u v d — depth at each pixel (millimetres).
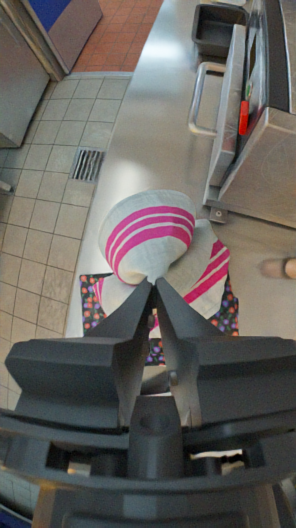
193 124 292
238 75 236
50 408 51
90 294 403
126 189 418
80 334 416
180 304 91
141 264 129
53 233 1384
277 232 385
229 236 395
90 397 53
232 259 393
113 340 61
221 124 257
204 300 372
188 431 54
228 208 371
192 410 51
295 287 378
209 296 370
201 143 406
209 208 400
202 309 369
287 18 139
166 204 218
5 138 1253
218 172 293
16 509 1355
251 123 182
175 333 73
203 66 294
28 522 1132
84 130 1395
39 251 1390
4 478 1376
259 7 160
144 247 149
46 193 1402
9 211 1430
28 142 1442
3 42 854
